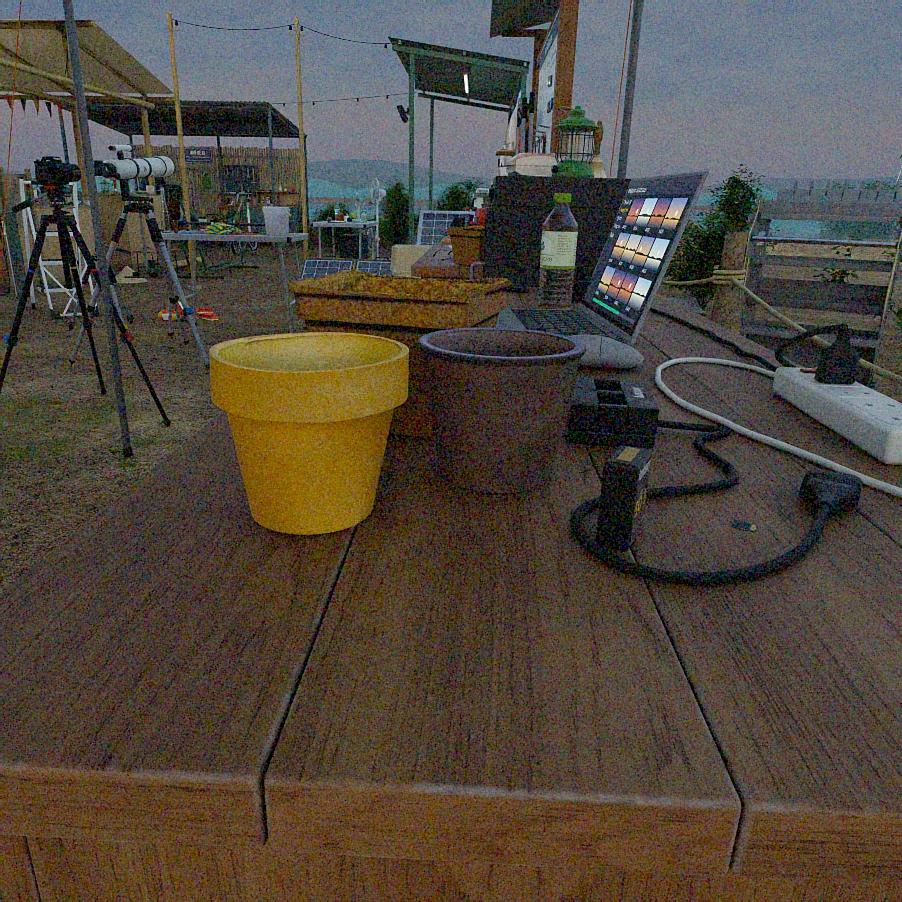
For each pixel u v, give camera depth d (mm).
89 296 7256
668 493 502
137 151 15979
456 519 461
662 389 788
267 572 390
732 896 301
